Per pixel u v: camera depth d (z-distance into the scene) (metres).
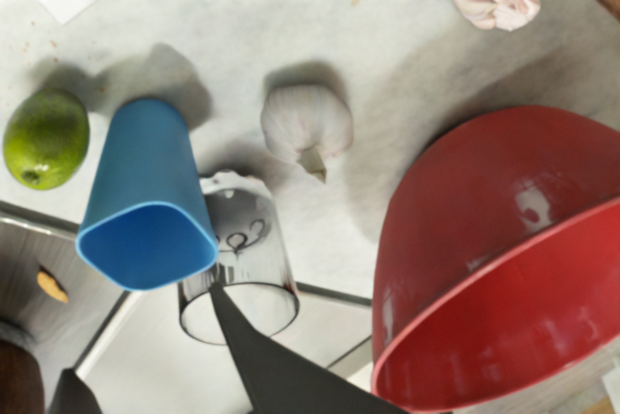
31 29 0.246
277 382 0.089
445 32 0.312
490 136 0.307
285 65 0.307
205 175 0.360
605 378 5.408
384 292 0.314
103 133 0.312
